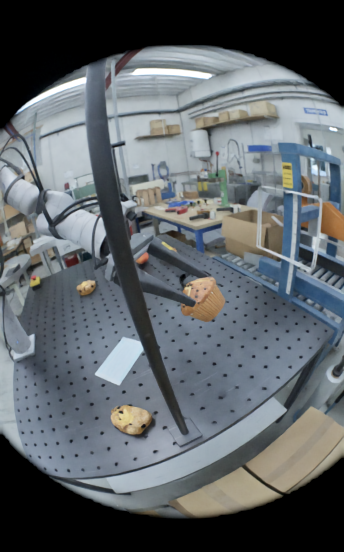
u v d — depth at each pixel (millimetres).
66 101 2395
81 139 3569
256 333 641
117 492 501
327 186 1008
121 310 840
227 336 652
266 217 1487
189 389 507
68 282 1129
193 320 739
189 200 2392
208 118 3355
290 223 828
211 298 368
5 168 318
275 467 464
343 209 4503
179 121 4480
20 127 2295
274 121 2455
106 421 430
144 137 4210
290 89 1637
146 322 206
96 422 425
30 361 611
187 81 3063
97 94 96
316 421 588
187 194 2466
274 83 1791
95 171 132
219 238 2702
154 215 2052
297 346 561
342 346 1316
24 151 2875
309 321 636
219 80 2700
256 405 432
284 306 726
